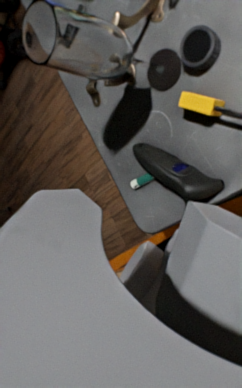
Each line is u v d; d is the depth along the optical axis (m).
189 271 0.099
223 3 0.339
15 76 2.142
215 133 0.375
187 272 0.100
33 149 2.174
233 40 0.339
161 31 0.396
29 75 2.030
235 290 0.079
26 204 0.082
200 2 0.355
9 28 1.756
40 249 0.056
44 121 2.021
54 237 0.061
